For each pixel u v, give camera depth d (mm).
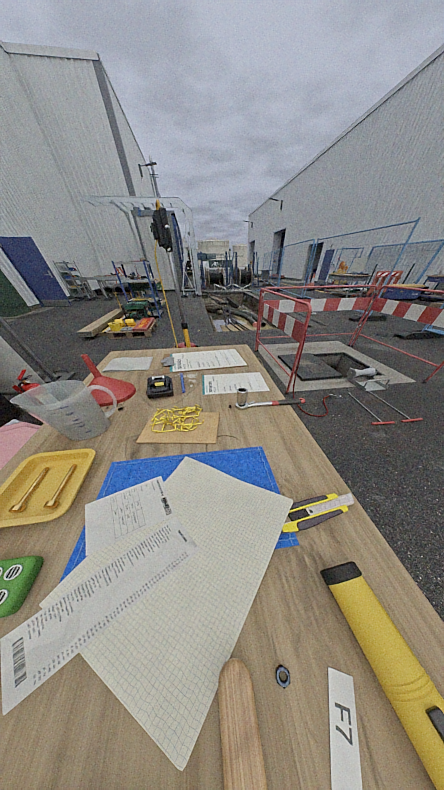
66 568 269
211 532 302
